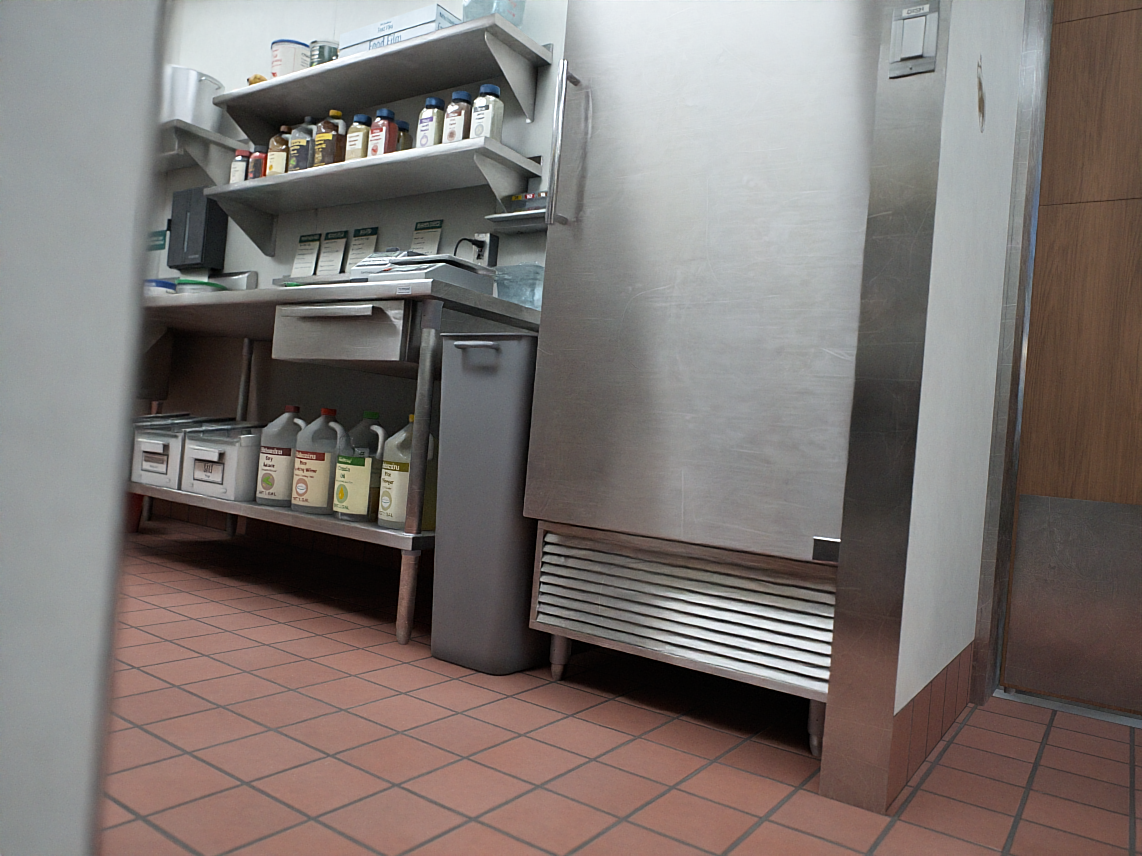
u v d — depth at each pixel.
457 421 1.884
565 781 1.286
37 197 0.250
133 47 0.270
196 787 1.154
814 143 1.438
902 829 1.215
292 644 1.925
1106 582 1.908
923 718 1.471
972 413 1.683
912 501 1.275
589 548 1.731
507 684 1.762
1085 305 1.964
